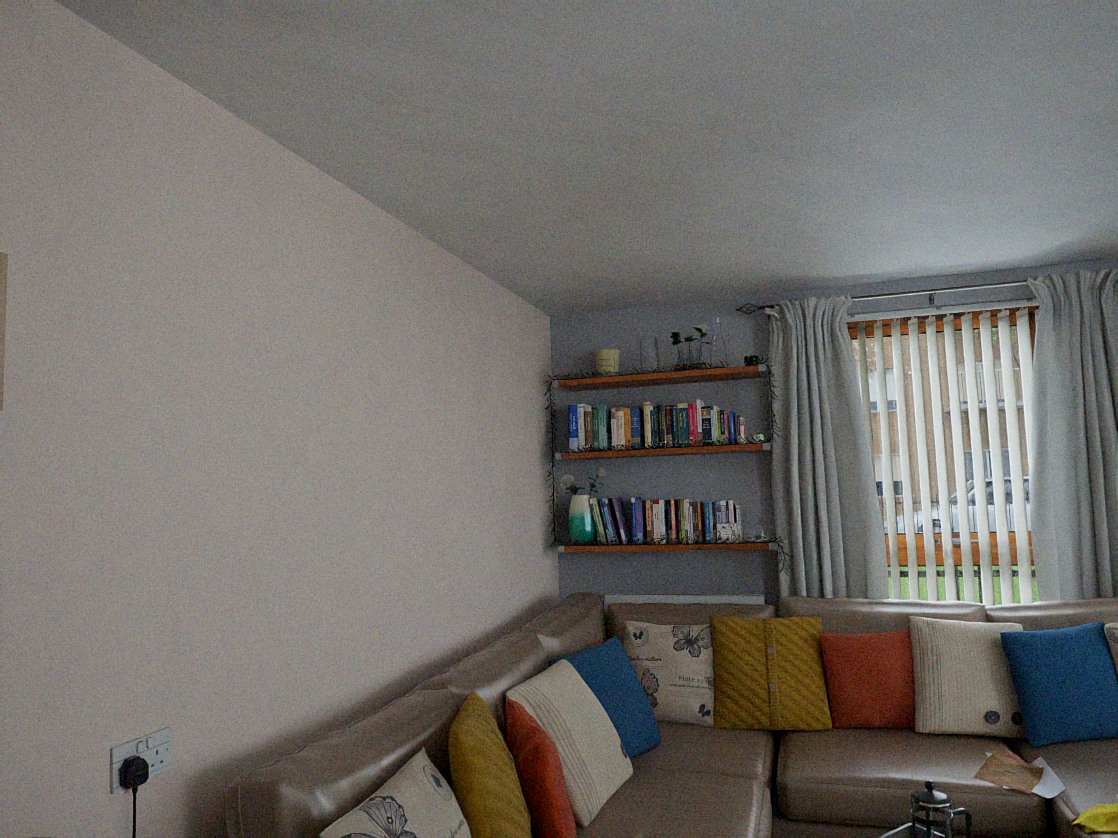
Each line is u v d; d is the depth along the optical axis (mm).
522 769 2090
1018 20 1625
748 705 3166
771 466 3808
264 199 2017
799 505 3708
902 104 1987
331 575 2202
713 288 3816
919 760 2763
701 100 1937
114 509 1520
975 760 2737
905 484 3765
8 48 1357
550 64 1748
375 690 2383
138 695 1545
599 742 2503
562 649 3070
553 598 4076
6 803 1274
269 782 1537
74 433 1445
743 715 3164
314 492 2150
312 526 2132
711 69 1792
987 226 2990
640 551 4059
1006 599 3591
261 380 1965
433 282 2941
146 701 1563
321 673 2128
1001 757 2756
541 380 4102
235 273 1895
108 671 1482
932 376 3770
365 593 2364
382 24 1574
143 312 1617
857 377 3689
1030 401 3611
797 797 2702
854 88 1898
